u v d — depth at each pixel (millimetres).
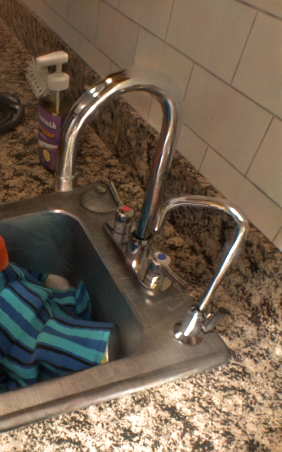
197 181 530
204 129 509
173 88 372
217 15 444
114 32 663
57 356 525
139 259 550
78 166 732
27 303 571
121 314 550
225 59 449
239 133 455
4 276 569
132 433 414
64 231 676
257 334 485
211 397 435
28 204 662
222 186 503
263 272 455
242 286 494
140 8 578
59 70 598
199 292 531
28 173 724
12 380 579
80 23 776
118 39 656
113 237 581
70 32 830
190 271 555
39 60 573
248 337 483
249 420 418
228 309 511
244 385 443
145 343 480
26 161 749
